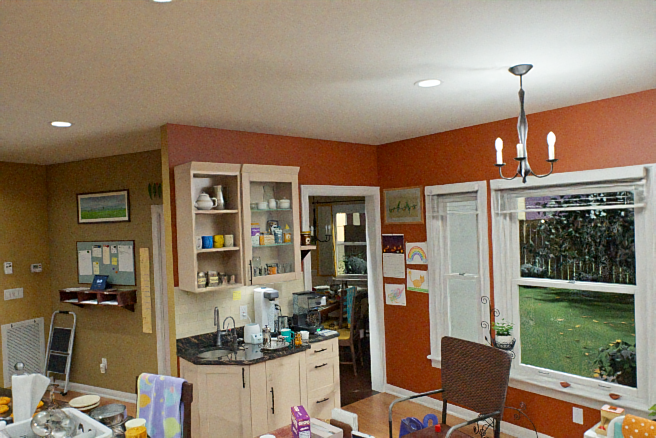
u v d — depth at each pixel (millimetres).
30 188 5589
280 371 3606
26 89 2688
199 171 3535
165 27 1924
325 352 4068
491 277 4177
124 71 2443
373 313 5224
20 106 3044
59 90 2730
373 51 2289
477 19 1961
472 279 4381
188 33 1993
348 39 2125
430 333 4686
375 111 3562
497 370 2982
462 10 1870
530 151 3866
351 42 2162
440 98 3245
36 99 2898
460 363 3252
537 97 3319
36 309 5612
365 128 4210
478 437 4039
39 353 5628
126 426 2108
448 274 4590
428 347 4740
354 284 9173
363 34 2074
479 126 4214
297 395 3705
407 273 4914
